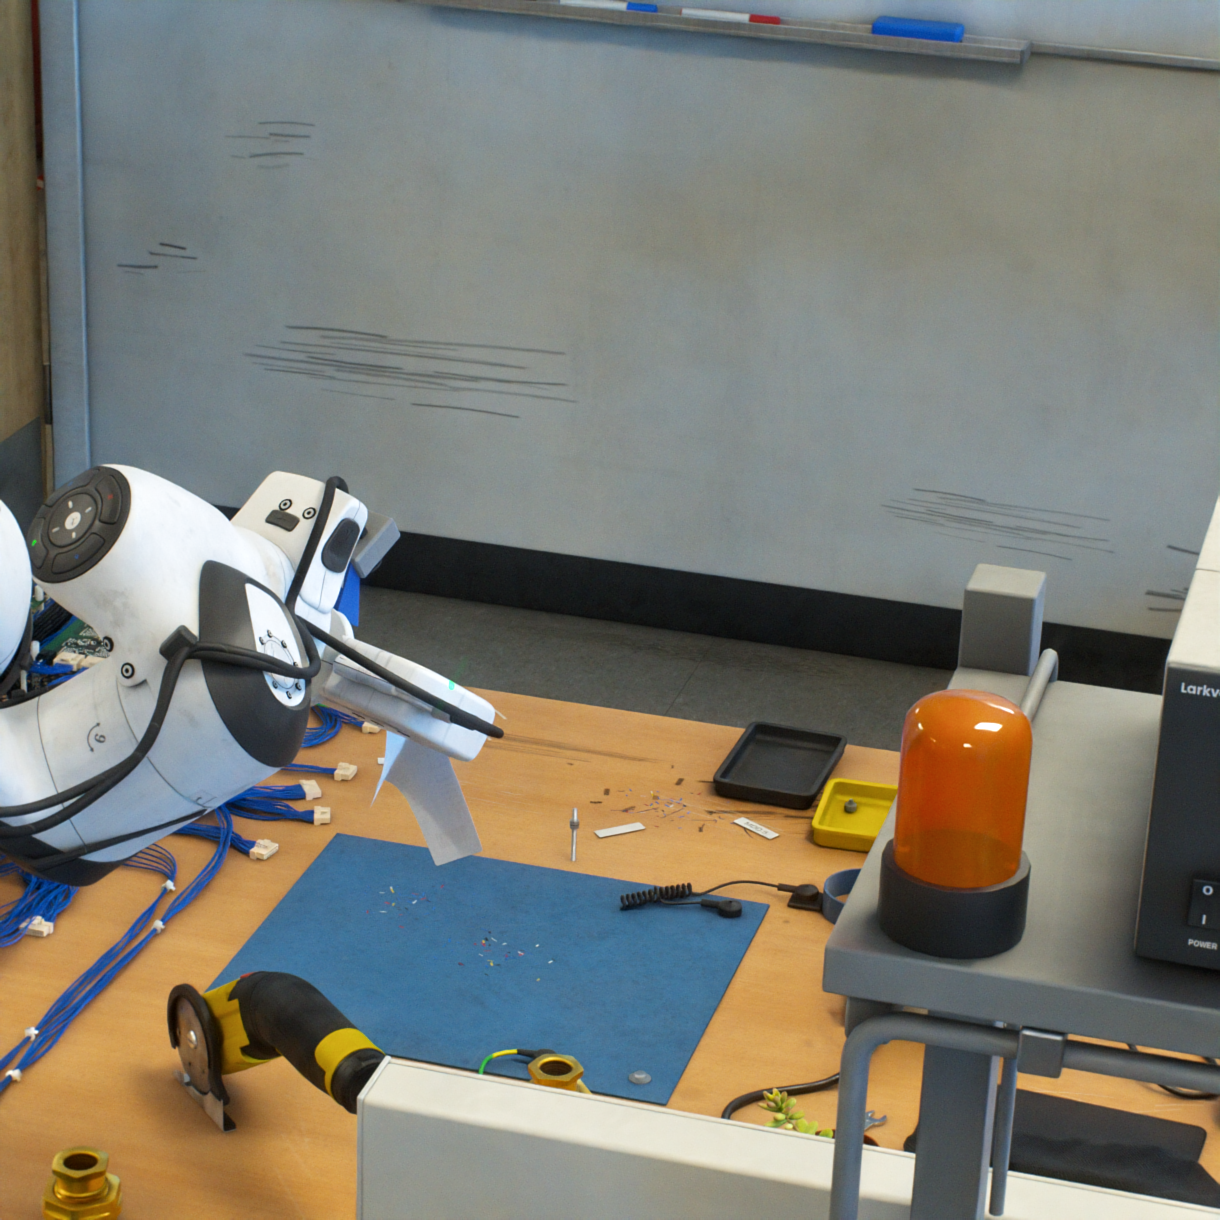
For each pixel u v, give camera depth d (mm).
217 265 4899
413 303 4833
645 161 4649
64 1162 1924
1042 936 1281
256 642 1615
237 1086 2103
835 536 4785
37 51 7415
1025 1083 2147
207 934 2294
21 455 5005
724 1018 2212
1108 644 4726
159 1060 2130
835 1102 2115
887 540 4764
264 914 2325
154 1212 1963
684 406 4774
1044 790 1408
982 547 4727
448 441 4902
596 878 2394
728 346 4720
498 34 4639
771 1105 1928
